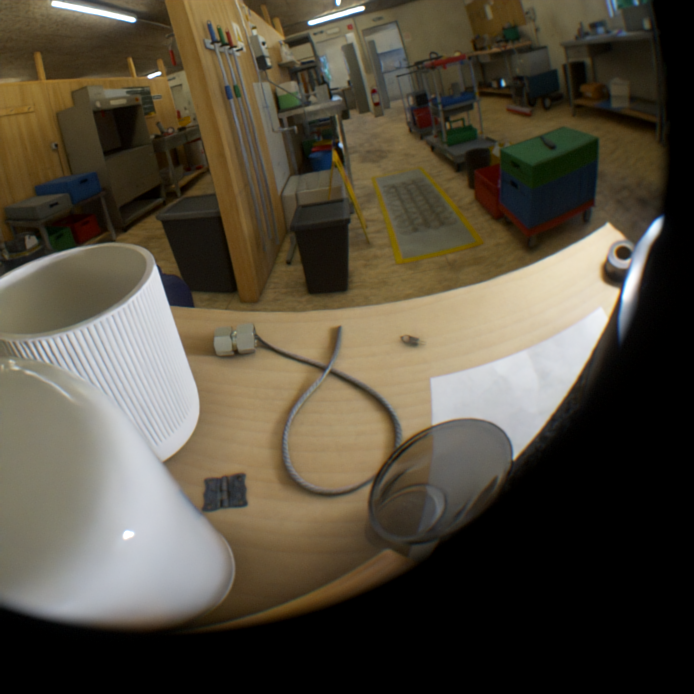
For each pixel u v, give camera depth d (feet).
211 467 0.472
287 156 9.080
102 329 0.491
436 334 0.600
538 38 6.823
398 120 15.956
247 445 0.523
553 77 5.489
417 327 0.684
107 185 11.019
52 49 12.045
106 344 0.484
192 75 4.889
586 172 1.449
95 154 11.093
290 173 9.020
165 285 4.648
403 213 5.798
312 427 0.511
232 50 6.014
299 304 4.378
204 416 0.680
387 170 8.923
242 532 0.230
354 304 3.787
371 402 0.502
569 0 3.602
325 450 0.413
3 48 10.084
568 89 4.623
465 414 0.256
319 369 0.730
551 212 1.970
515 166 2.993
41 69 11.762
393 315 0.808
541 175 2.145
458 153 6.242
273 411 0.626
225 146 4.861
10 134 9.967
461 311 0.613
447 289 2.932
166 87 19.729
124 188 11.446
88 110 10.961
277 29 15.876
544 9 5.656
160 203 14.082
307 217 4.654
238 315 1.202
